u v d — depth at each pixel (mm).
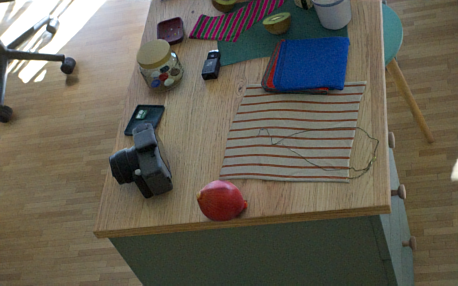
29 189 2597
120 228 1370
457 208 2053
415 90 2372
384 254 1372
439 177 2135
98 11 3176
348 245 1357
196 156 1431
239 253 1415
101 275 2263
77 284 2268
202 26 1671
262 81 1502
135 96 1596
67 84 2915
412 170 2178
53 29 3143
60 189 2552
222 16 1673
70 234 2407
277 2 1655
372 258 1382
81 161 2611
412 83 2395
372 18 1536
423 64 2434
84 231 2397
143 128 1398
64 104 2841
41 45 3137
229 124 1460
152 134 1367
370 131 1345
